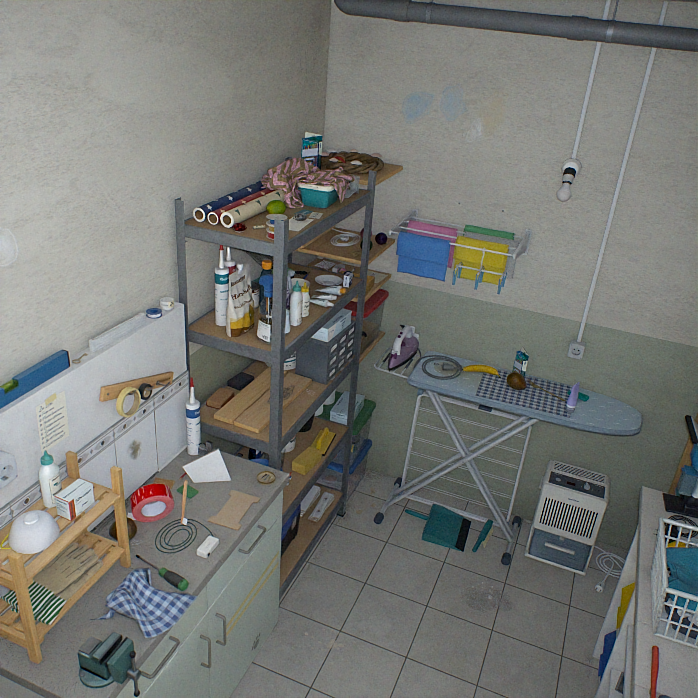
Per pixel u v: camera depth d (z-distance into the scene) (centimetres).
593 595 321.9
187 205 233.1
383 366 362.6
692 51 247.2
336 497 350.3
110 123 189.4
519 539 352.3
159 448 240.2
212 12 220.4
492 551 343.2
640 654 185.1
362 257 296.0
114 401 211.1
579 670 284.7
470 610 308.9
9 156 160.9
